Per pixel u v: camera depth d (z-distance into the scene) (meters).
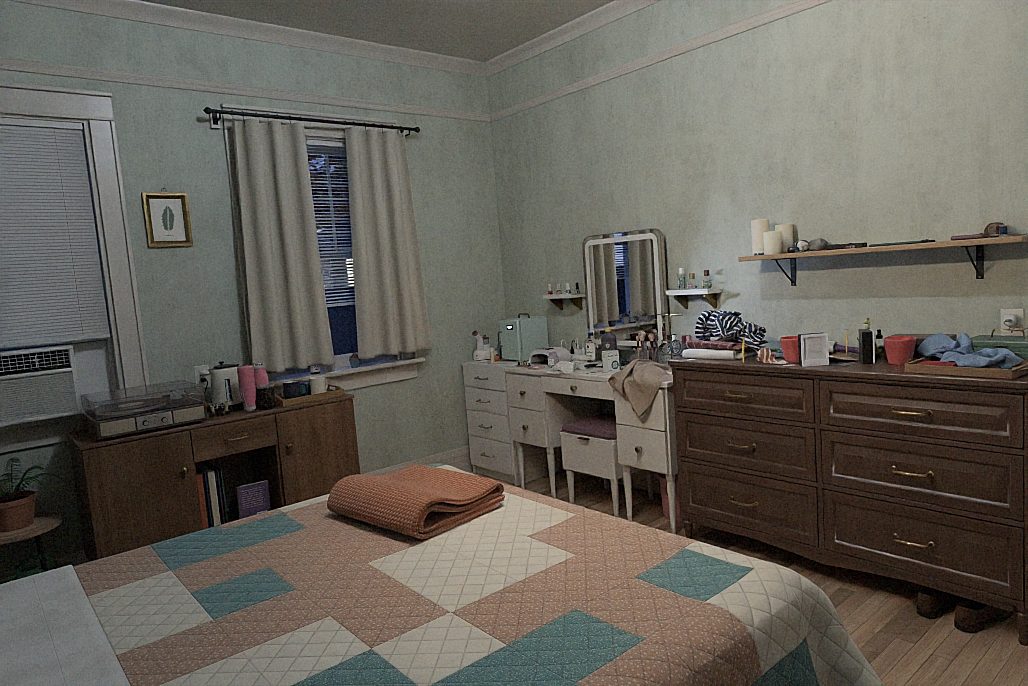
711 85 3.279
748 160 3.180
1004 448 2.120
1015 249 2.434
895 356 2.480
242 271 3.525
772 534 2.778
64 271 3.061
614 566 1.613
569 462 3.715
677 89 3.428
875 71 2.715
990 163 2.460
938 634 2.252
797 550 2.708
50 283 3.032
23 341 2.971
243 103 3.531
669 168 3.523
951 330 2.621
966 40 2.470
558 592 1.505
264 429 3.209
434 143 4.294
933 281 2.648
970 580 2.237
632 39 3.602
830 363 2.632
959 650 2.155
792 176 3.028
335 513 2.142
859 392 2.439
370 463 4.065
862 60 2.747
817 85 2.896
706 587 1.473
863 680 1.429
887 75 2.683
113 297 3.160
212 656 1.347
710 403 2.930
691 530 3.123
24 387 2.869
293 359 3.635
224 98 3.469
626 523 1.856
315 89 3.780
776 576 1.482
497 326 4.665
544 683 1.175
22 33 2.926
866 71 2.741
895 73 2.661
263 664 1.304
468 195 4.476
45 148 3.002
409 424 4.232
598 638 1.306
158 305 3.298
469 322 4.510
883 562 2.448
